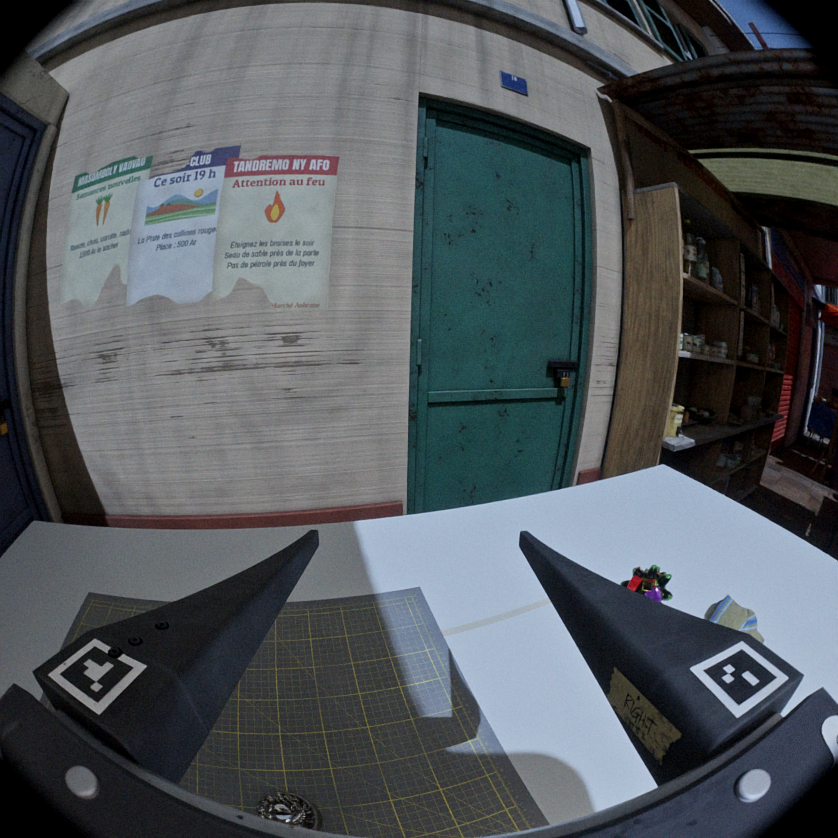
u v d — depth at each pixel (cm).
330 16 63.4
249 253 88.2
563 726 26.4
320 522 116.6
